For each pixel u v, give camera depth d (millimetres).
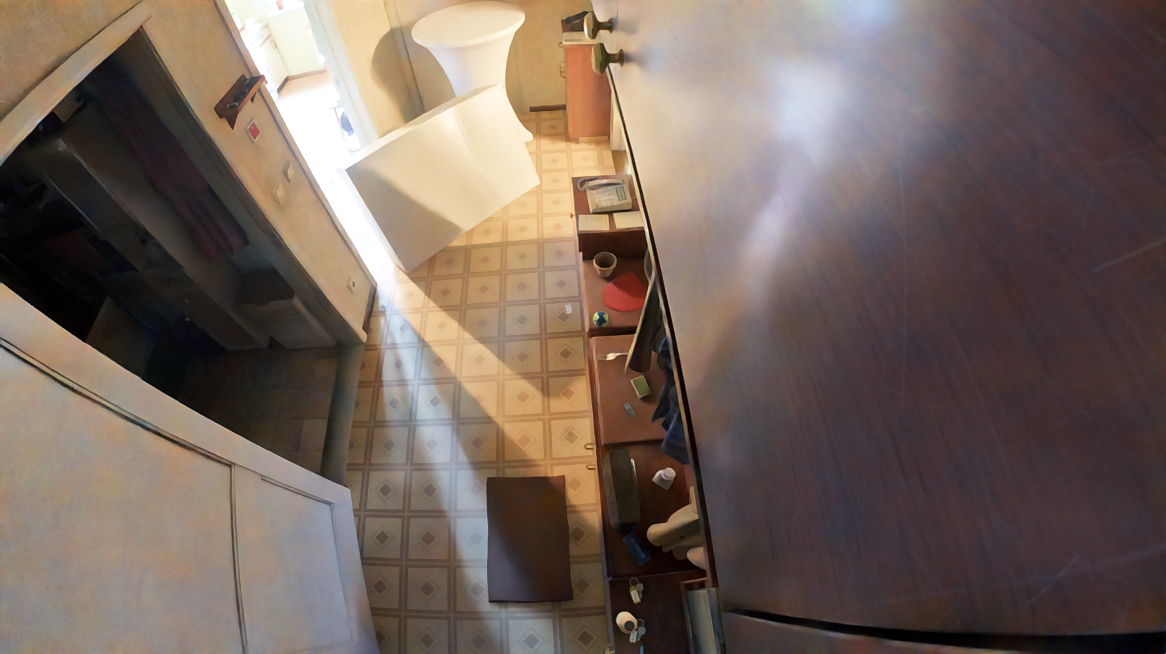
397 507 2103
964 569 64
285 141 1791
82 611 537
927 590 73
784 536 147
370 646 1656
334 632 1465
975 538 62
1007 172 54
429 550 1992
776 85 131
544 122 3785
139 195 1503
